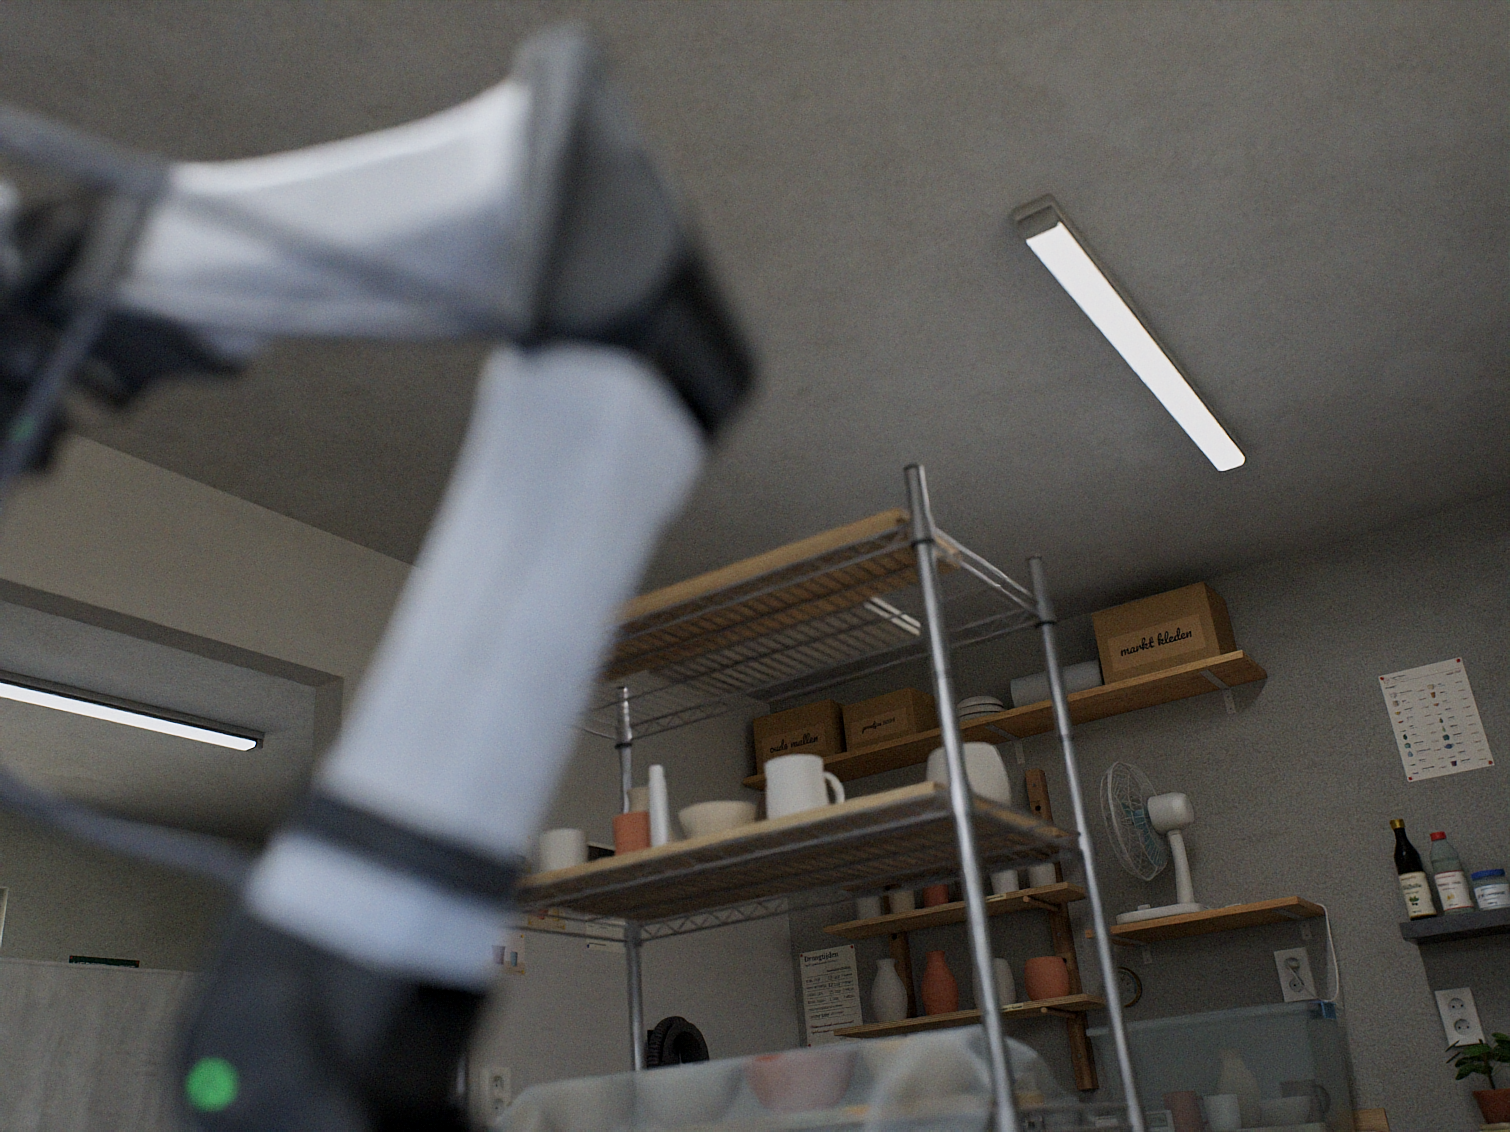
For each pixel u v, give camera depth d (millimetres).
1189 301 2688
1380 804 3604
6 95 1958
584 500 429
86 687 4146
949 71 2062
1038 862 2069
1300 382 3018
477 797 406
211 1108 370
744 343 489
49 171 2106
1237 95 2160
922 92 2099
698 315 452
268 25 1879
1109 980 1947
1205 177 2340
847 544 1925
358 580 3354
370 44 1925
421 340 2602
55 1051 3141
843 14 1943
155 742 4678
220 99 1997
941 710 1750
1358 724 3695
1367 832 3601
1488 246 2596
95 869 5404
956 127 2177
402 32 1909
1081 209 2394
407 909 388
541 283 439
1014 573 3899
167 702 4323
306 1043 369
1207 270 2595
